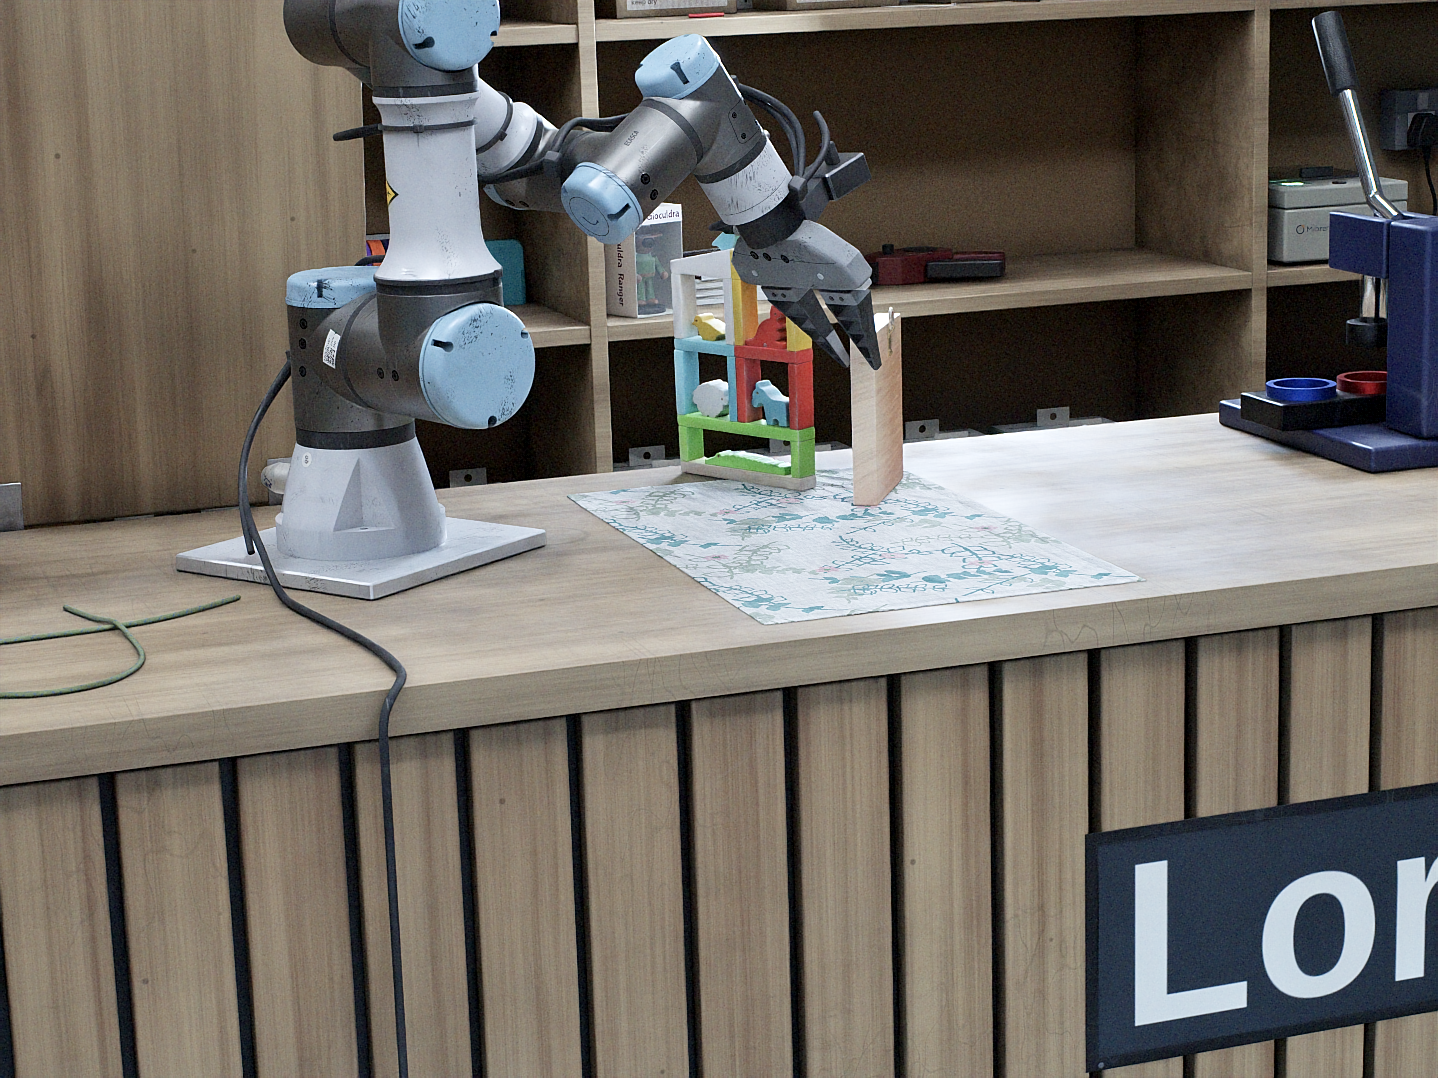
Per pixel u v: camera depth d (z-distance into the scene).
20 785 1.737
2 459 2.270
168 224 2.252
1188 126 3.878
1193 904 2.032
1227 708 2.010
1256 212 3.735
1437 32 4.157
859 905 1.944
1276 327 4.166
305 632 1.935
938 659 1.913
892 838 1.963
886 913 1.952
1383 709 2.055
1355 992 2.093
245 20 2.218
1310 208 3.786
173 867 1.779
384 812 1.785
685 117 2.092
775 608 1.955
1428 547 2.076
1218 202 3.820
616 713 1.857
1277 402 2.418
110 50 2.191
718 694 1.865
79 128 2.203
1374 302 2.444
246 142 2.250
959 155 3.946
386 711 1.773
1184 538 2.130
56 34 2.174
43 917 1.758
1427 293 2.333
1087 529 2.170
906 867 1.951
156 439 2.307
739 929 1.918
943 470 2.409
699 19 3.435
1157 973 2.033
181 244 2.260
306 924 1.815
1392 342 2.387
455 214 1.976
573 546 2.169
